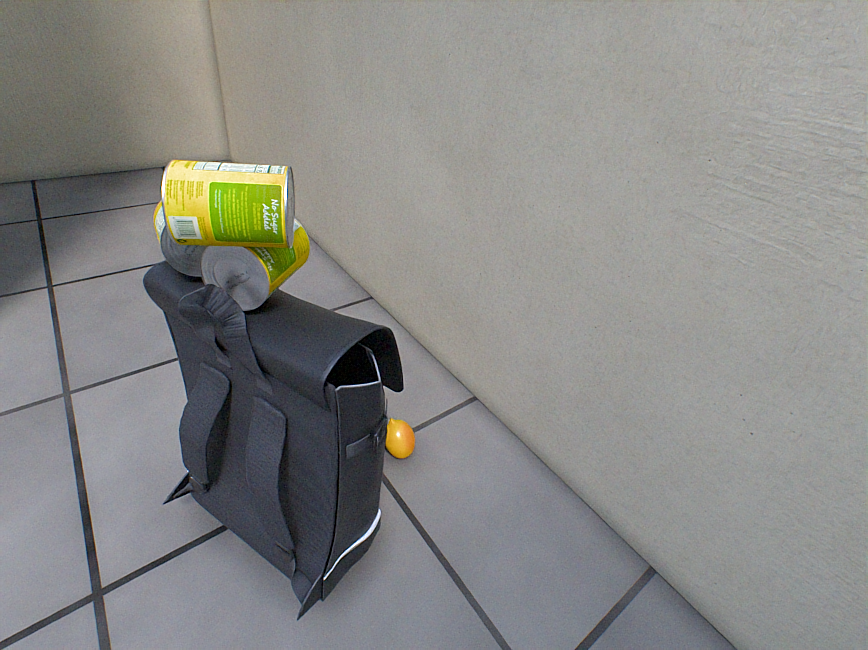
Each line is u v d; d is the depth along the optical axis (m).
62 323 1.089
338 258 1.418
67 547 0.689
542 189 0.715
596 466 0.788
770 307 0.506
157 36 1.694
